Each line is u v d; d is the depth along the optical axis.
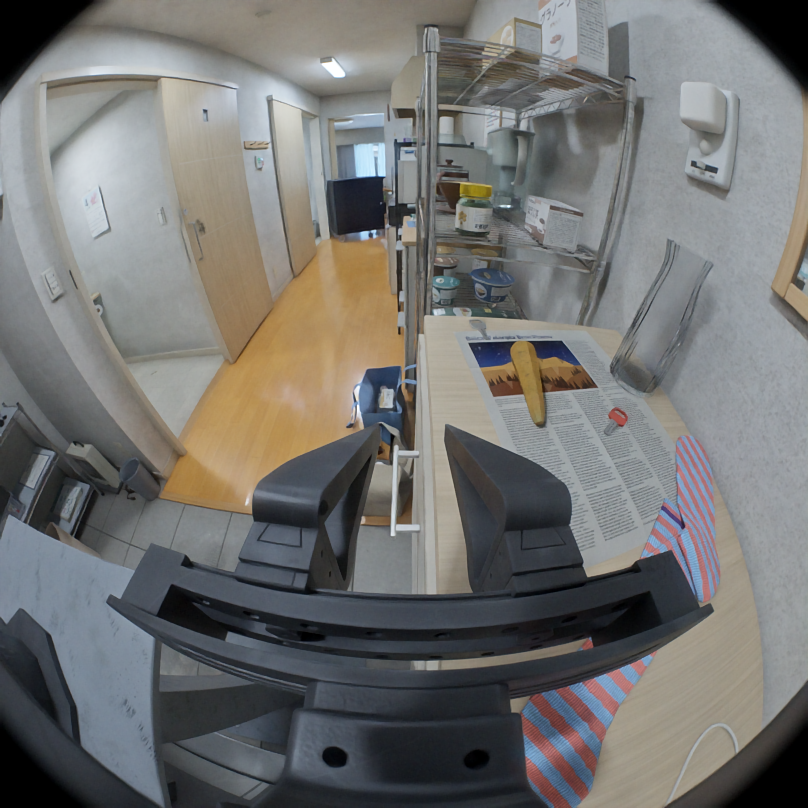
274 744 0.517
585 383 0.342
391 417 1.279
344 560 0.097
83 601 0.129
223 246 1.600
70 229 1.028
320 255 3.561
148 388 1.797
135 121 0.681
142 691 0.095
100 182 0.884
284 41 0.887
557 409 0.311
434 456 0.274
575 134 0.423
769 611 0.089
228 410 1.624
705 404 0.260
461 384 0.340
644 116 0.213
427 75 0.237
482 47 0.207
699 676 0.092
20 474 0.682
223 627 0.068
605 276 0.472
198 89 0.766
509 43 0.196
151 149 0.872
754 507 0.161
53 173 0.606
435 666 0.169
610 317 0.476
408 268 1.150
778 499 0.128
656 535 0.195
